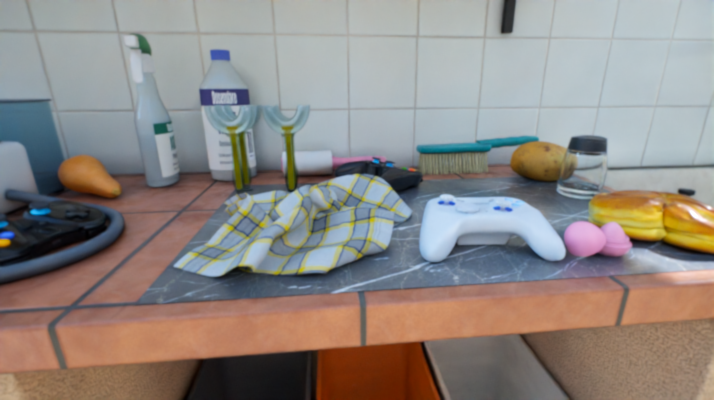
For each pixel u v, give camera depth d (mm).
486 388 961
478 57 788
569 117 854
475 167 798
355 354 886
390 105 799
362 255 381
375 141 820
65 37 691
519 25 777
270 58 742
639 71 838
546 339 751
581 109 851
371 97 789
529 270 365
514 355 851
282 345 312
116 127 750
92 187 592
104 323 288
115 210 499
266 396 891
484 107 824
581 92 839
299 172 733
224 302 313
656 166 921
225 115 603
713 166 950
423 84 793
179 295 322
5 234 371
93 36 695
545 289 332
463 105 817
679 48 832
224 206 562
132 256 398
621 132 881
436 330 325
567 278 351
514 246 420
